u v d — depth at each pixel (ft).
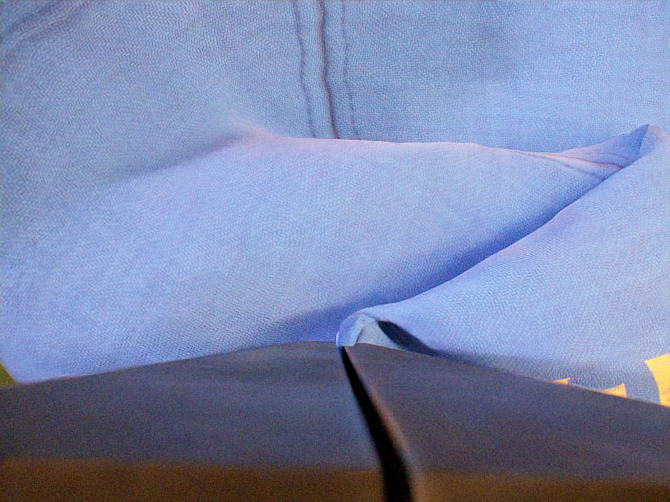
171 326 0.341
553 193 0.380
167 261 0.331
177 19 0.348
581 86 0.432
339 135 0.428
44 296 0.329
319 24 0.400
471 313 0.327
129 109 0.351
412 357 0.242
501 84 0.428
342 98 0.424
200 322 0.345
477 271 0.344
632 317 0.336
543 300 0.326
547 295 0.327
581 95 0.433
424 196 0.359
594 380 0.343
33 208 0.322
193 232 0.333
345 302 0.371
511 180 0.379
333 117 0.426
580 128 0.436
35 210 0.323
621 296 0.333
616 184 0.361
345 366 0.273
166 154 0.359
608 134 0.438
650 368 0.346
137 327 0.338
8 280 0.324
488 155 0.383
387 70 0.421
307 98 0.422
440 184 0.362
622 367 0.342
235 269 0.337
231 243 0.333
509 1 0.411
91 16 0.307
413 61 0.420
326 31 0.404
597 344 0.335
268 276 0.345
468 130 0.432
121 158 0.346
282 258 0.343
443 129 0.431
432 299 0.332
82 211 0.333
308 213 0.340
